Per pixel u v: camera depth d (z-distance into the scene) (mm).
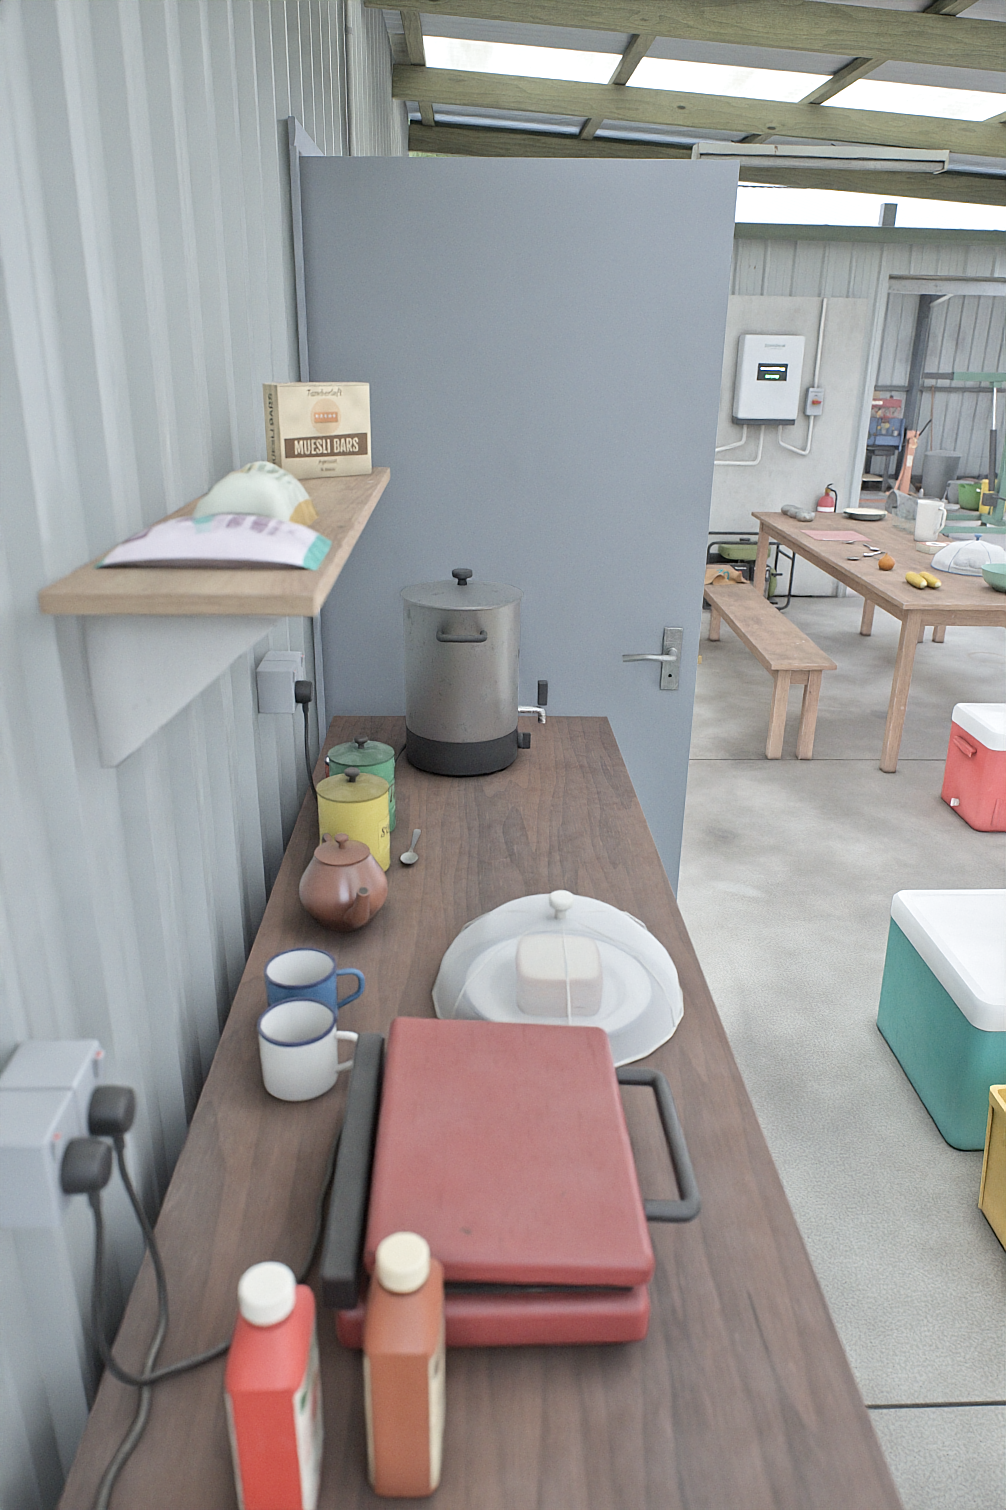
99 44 1050
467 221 2153
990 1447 1731
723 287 2166
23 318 888
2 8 842
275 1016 1205
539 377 2254
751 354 6813
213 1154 1089
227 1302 922
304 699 1768
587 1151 950
